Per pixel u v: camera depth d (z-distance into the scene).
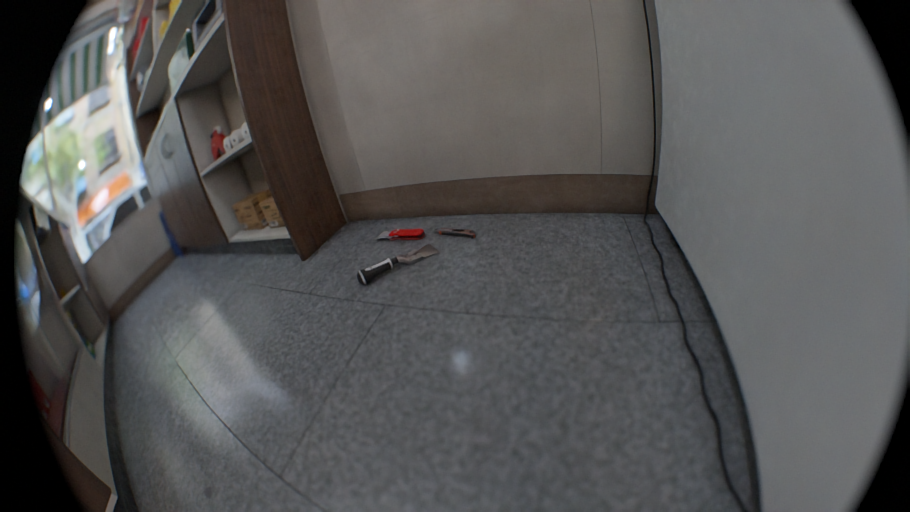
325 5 0.585
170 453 0.263
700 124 0.327
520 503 0.249
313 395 0.420
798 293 0.134
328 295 0.672
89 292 0.513
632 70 0.520
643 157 0.636
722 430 0.229
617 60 0.520
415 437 0.344
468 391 0.397
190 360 0.515
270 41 0.580
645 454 0.254
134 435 0.255
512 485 0.270
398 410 0.384
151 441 0.267
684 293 0.451
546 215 0.814
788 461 0.085
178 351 0.551
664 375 0.335
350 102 0.781
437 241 0.797
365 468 0.307
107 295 0.831
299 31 0.650
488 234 0.777
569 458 0.283
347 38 0.650
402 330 0.529
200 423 0.348
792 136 0.122
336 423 0.371
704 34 0.227
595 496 0.233
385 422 0.369
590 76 0.568
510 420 0.346
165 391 0.410
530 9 0.509
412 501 0.267
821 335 0.092
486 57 0.614
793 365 0.126
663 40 0.376
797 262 0.138
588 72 0.564
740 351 0.233
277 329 0.587
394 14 0.586
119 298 0.961
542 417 0.340
